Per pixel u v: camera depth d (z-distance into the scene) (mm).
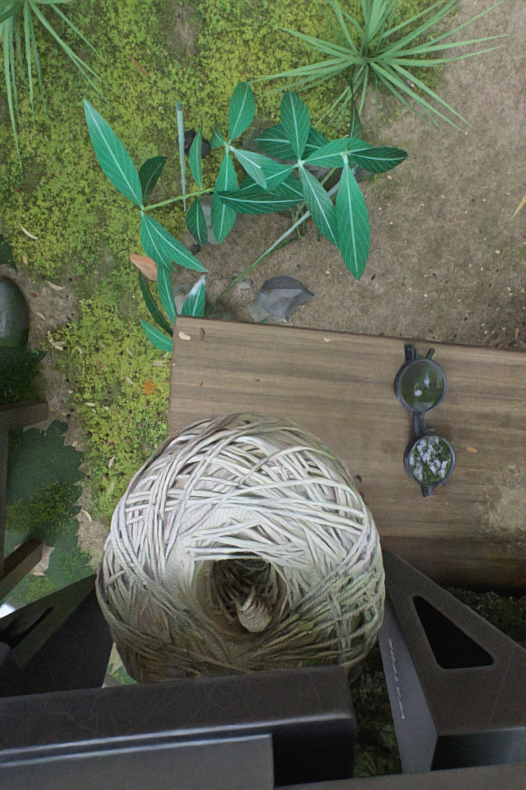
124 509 96
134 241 957
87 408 1085
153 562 94
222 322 419
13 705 63
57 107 809
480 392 448
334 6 677
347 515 99
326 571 96
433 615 102
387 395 439
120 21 744
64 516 1097
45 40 757
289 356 427
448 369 443
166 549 96
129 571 95
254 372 426
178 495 94
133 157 862
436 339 1117
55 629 88
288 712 60
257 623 96
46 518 1093
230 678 64
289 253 981
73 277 993
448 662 103
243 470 96
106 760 59
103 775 57
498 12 750
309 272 1006
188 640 97
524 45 777
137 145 851
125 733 59
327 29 755
